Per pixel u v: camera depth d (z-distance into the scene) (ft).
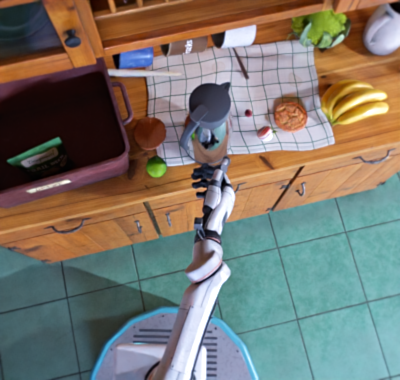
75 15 2.940
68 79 4.598
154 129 4.800
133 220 5.697
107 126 4.855
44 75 4.437
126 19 3.528
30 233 5.158
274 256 7.528
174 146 4.816
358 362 7.174
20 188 4.074
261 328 7.283
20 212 4.661
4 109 4.730
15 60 3.281
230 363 6.344
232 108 4.919
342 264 7.506
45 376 7.102
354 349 7.217
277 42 5.089
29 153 4.194
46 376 7.102
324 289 7.416
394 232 7.628
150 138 4.786
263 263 7.502
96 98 4.924
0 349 7.185
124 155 4.147
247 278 7.448
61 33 3.074
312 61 5.043
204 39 3.891
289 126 4.841
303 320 7.310
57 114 4.882
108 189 4.719
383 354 7.208
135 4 3.512
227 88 3.963
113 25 3.516
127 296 7.375
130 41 3.487
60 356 7.168
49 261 6.952
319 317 7.321
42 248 6.010
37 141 4.814
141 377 5.399
